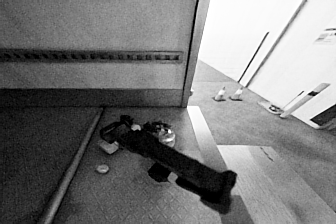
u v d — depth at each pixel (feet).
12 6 1.809
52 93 3.176
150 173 1.505
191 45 2.207
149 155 0.901
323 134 6.648
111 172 1.858
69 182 1.663
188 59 2.453
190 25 2.017
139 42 2.220
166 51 2.333
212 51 22.775
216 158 2.096
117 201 1.528
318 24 6.956
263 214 3.409
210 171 0.799
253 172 4.493
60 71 2.683
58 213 1.418
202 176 0.766
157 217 1.396
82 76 2.790
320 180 4.456
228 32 16.968
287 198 3.778
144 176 1.809
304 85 7.648
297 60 8.060
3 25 1.997
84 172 1.854
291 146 5.871
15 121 2.957
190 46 2.258
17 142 2.368
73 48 2.295
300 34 7.885
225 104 9.607
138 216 1.402
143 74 2.761
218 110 8.782
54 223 1.341
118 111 3.412
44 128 2.741
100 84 2.977
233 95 10.469
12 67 2.597
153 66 2.604
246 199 3.725
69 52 2.282
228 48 16.954
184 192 1.626
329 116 6.331
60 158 2.064
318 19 6.957
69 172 1.736
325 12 6.652
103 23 1.986
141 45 2.262
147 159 2.065
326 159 5.248
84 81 2.902
